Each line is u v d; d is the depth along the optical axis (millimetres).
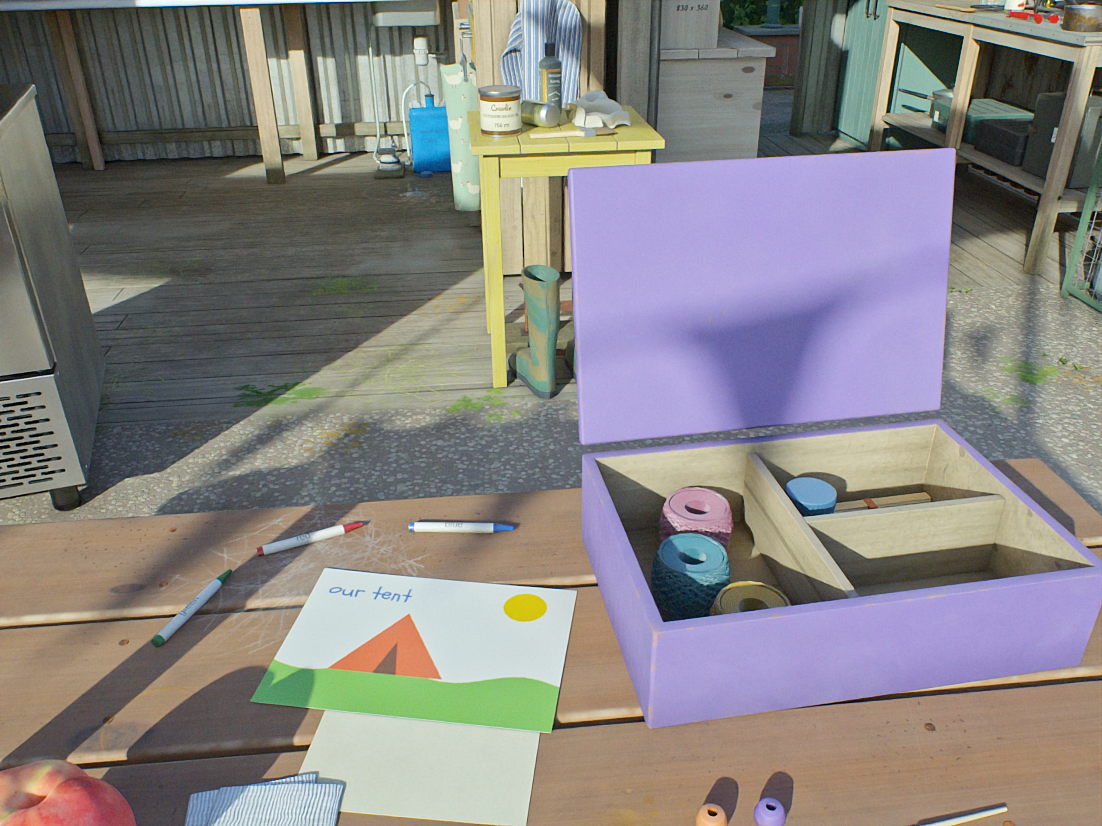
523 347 2774
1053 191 3326
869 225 746
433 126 4842
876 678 623
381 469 2309
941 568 732
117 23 4894
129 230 4117
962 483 764
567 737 605
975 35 3749
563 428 2481
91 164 5137
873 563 717
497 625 700
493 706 627
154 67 5017
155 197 4601
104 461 2359
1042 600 614
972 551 729
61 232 2356
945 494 790
